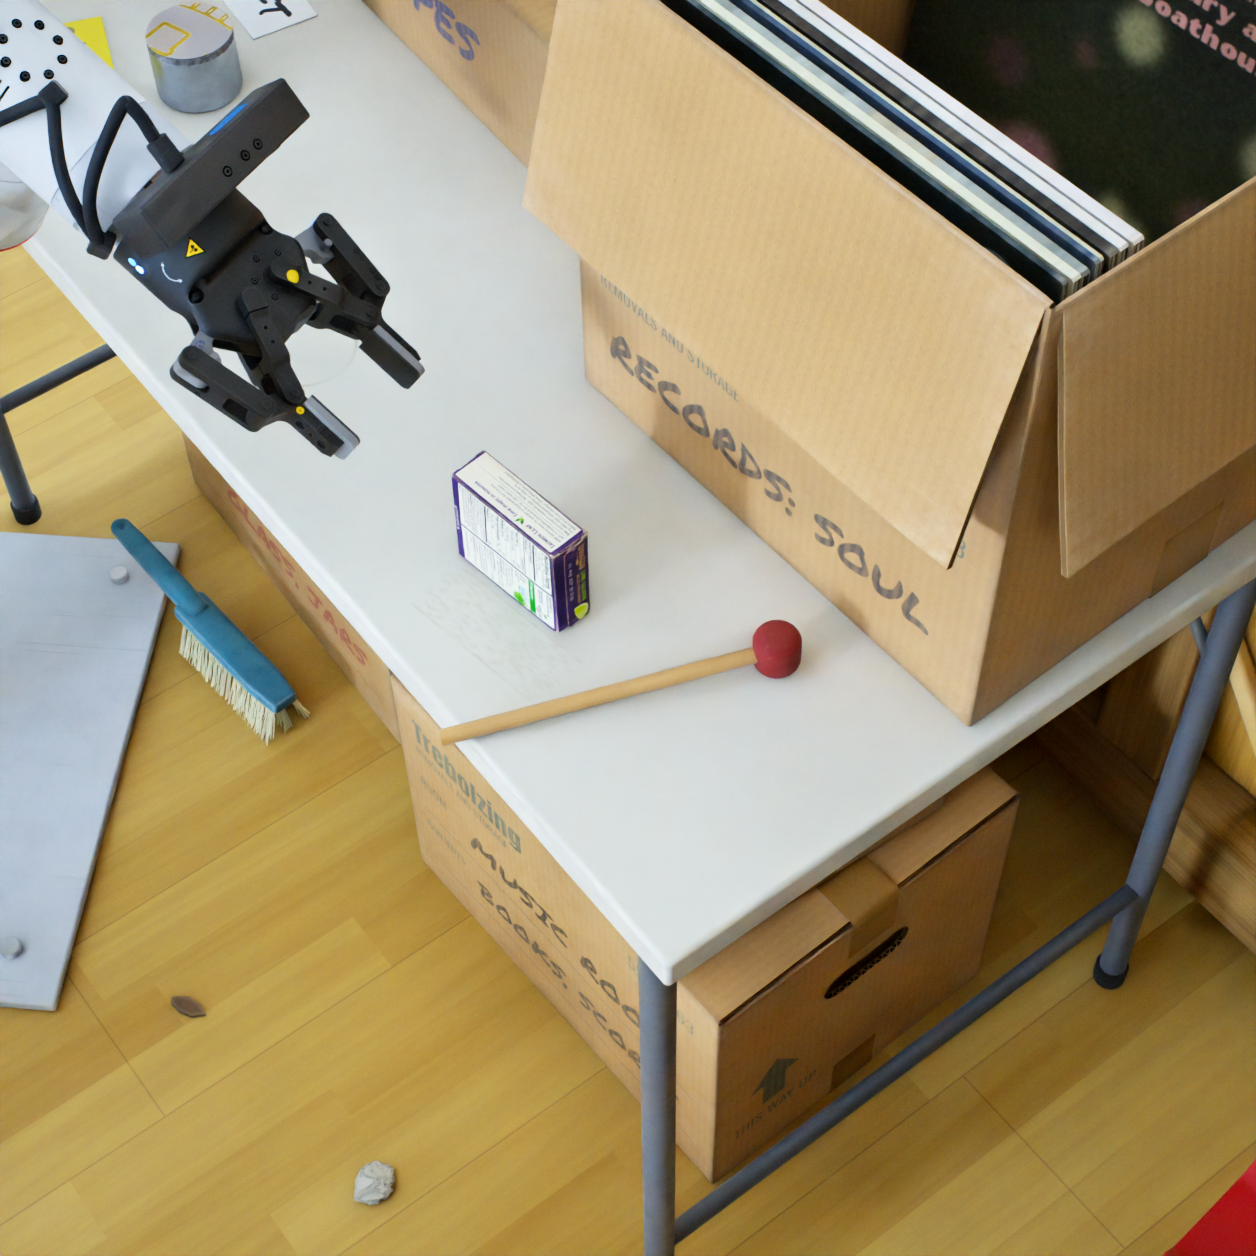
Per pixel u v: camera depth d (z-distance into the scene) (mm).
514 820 1743
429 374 1404
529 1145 1877
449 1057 1927
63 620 2205
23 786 2090
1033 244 1005
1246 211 1024
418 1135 1885
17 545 2264
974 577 1140
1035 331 979
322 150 1531
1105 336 1004
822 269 1072
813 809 1205
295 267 1241
